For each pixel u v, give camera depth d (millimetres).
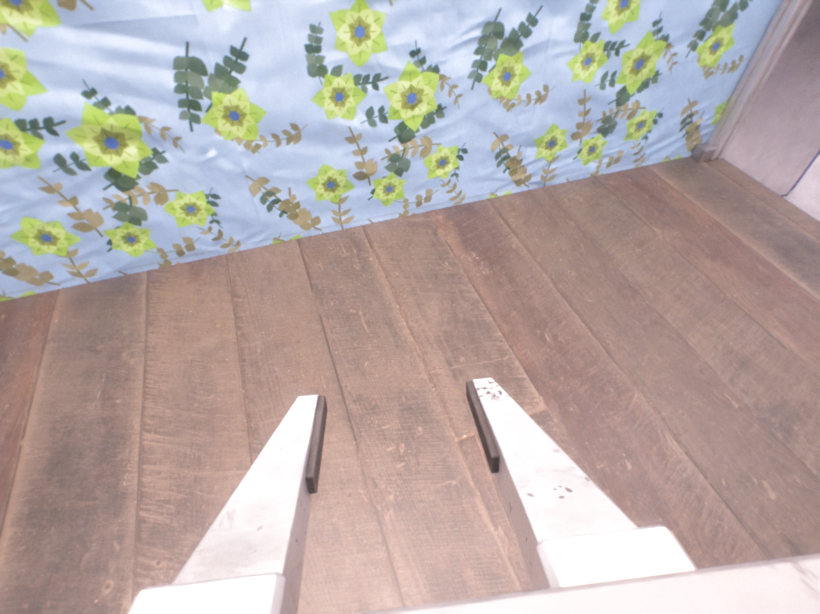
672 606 56
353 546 438
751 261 714
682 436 516
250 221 692
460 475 485
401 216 785
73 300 650
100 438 510
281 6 509
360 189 717
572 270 698
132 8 467
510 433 112
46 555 431
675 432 520
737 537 446
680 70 761
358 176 699
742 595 57
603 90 738
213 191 638
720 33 735
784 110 1669
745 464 495
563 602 57
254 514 93
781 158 1868
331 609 404
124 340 603
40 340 602
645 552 77
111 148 554
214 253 711
